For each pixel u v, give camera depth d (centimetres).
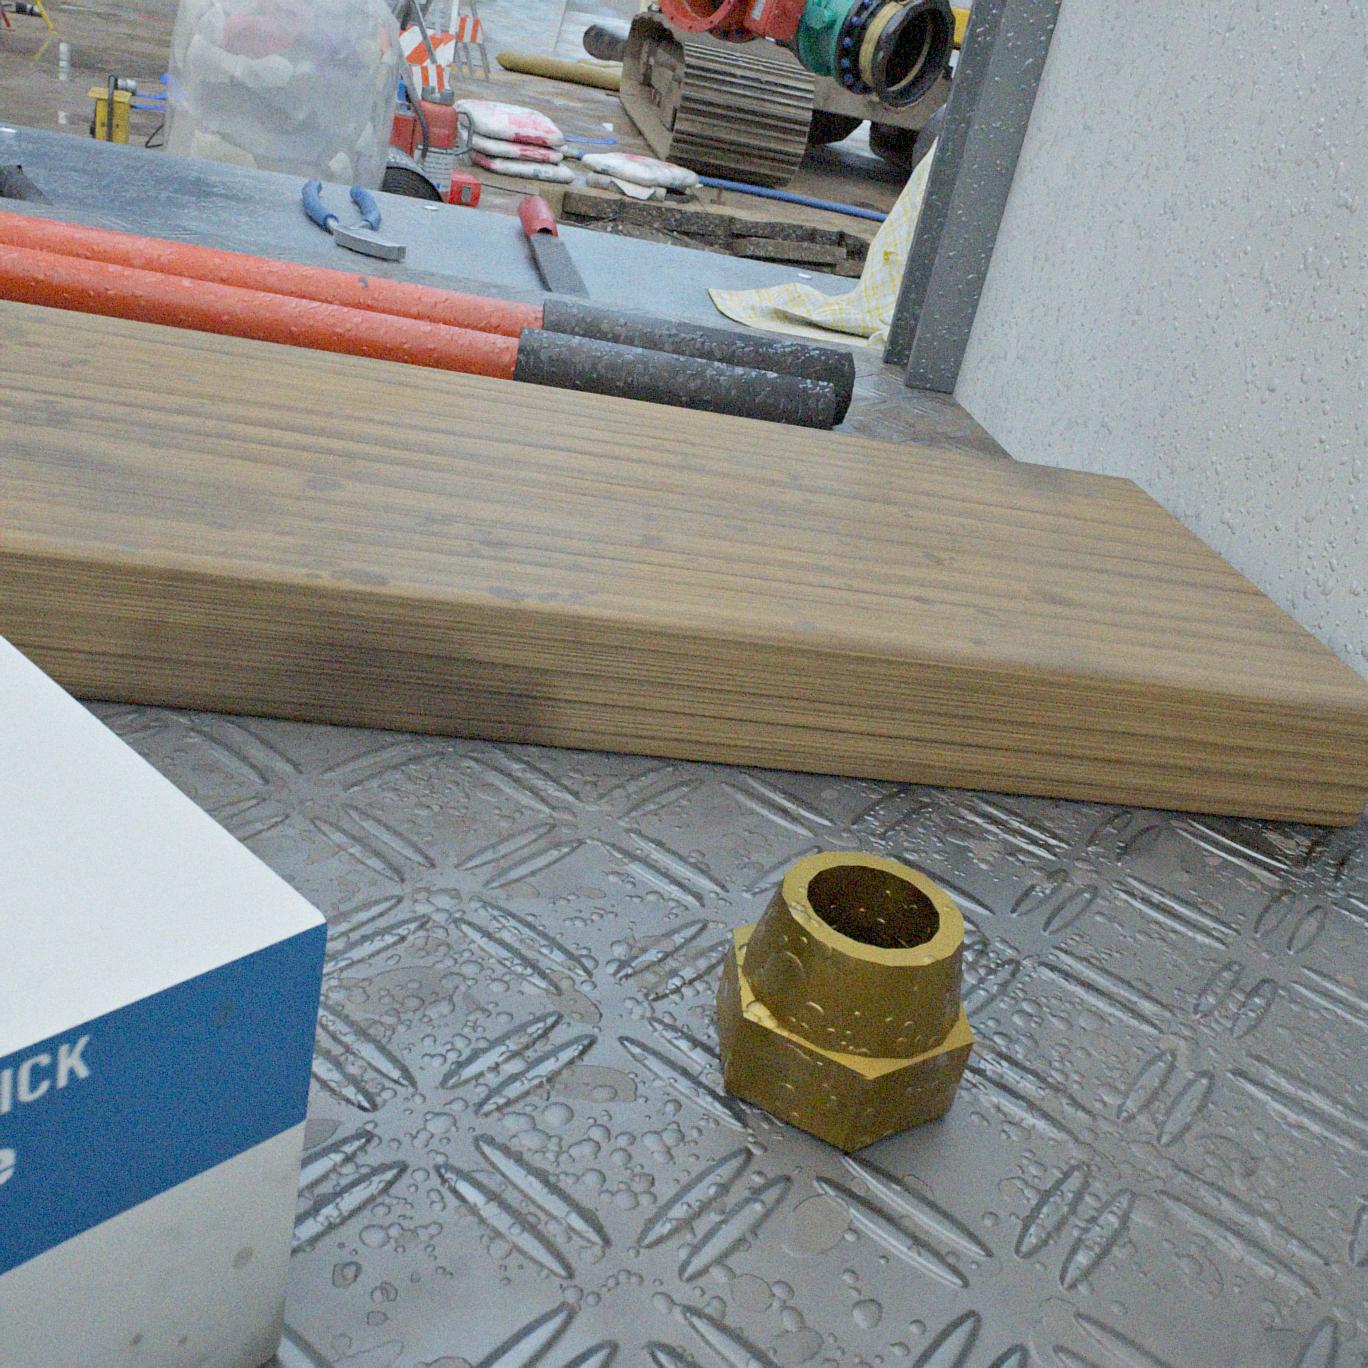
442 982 24.9
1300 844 36.4
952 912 24.1
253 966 14.6
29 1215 13.7
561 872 28.6
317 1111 21.6
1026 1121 24.7
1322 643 39.9
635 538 36.3
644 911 28.0
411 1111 22.0
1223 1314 21.6
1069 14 67.4
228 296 53.7
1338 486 42.2
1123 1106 25.6
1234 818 37.0
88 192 105.9
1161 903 32.3
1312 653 38.8
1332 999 30.1
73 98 652.2
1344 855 36.3
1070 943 30.0
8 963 13.6
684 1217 21.2
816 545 38.6
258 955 14.6
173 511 31.9
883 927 25.2
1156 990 29.1
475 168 712.1
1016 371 68.0
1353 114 43.9
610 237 135.2
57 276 52.4
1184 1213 23.4
